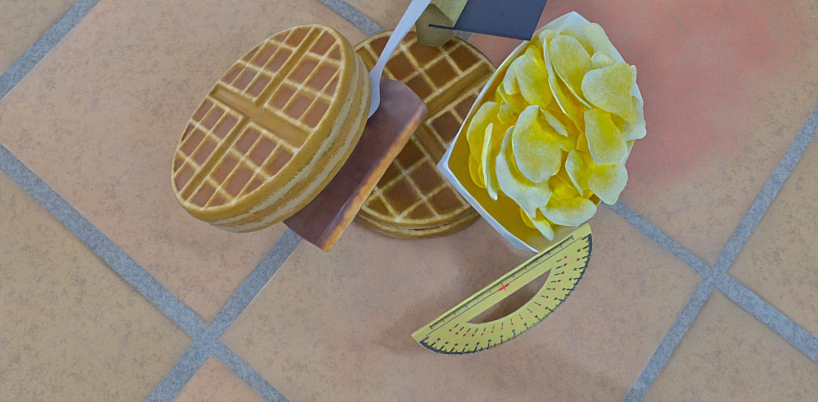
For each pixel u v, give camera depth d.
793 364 0.439
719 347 0.442
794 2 0.511
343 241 0.463
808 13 0.508
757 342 0.443
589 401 0.433
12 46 0.506
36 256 0.462
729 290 0.454
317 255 0.461
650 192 0.471
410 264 0.459
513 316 0.421
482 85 0.453
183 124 0.488
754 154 0.478
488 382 0.437
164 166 0.479
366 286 0.455
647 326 0.446
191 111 0.491
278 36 0.444
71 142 0.485
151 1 0.516
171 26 0.510
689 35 0.504
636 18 0.508
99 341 0.446
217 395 0.436
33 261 0.461
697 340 0.443
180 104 0.492
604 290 0.453
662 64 0.498
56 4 0.516
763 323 0.448
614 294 0.452
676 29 0.505
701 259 0.459
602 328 0.446
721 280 0.456
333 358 0.442
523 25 0.416
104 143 0.484
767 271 0.455
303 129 0.353
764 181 0.473
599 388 0.436
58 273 0.459
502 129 0.395
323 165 0.361
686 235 0.463
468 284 0.455
